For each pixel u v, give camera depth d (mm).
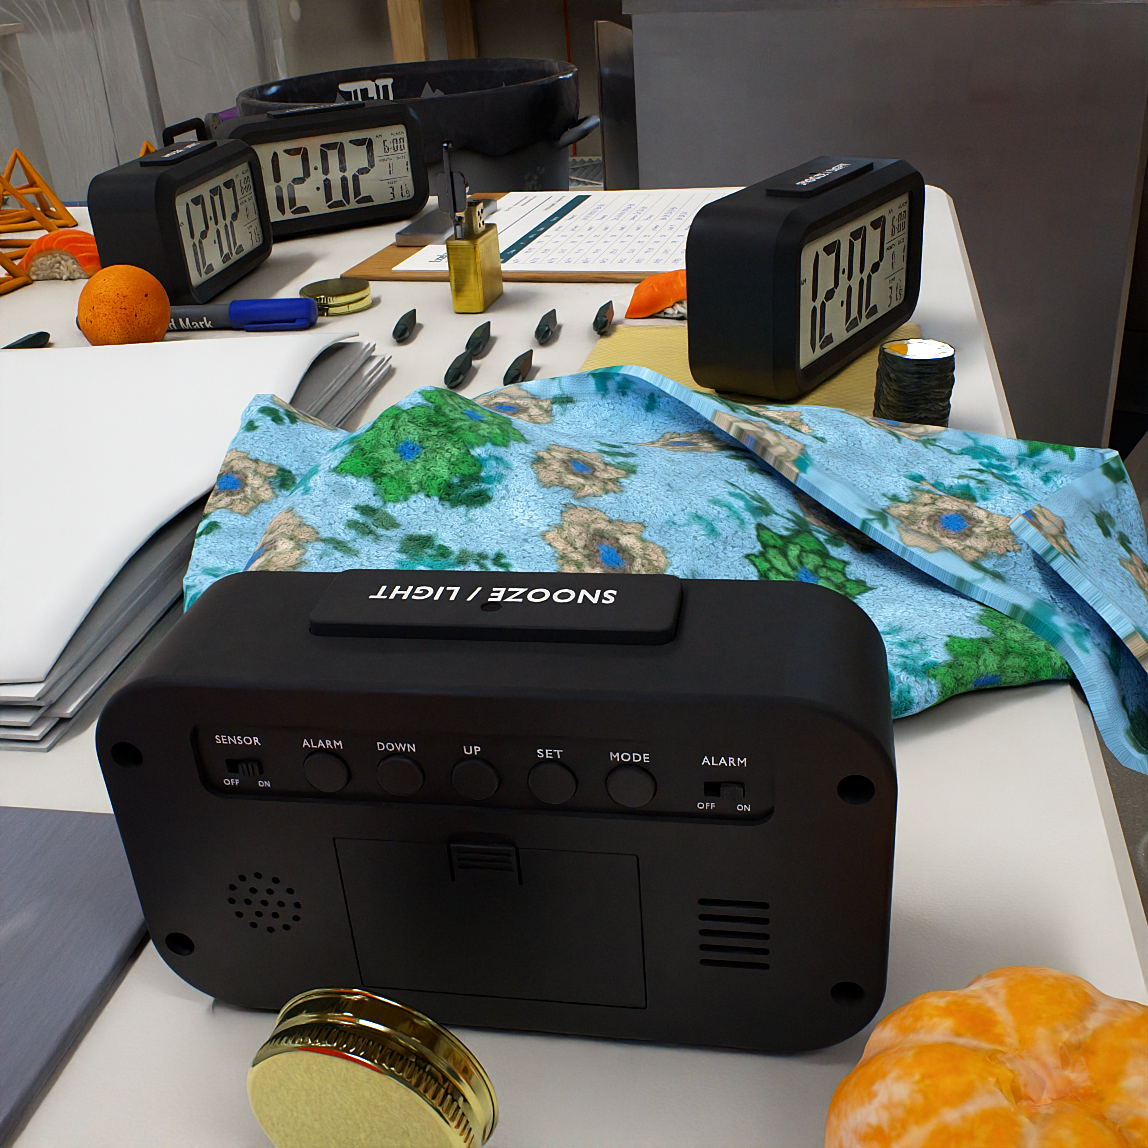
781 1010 223
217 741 218
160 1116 228
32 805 314
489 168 1987
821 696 196
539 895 220
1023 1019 183
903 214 564
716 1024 228
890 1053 185
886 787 198
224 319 673
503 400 450
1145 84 1227
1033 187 1326
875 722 199
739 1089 225
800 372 503
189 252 702
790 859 208
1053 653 328
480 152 1969
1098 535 368
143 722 217
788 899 212
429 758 212
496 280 689
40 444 478
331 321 680
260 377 506
